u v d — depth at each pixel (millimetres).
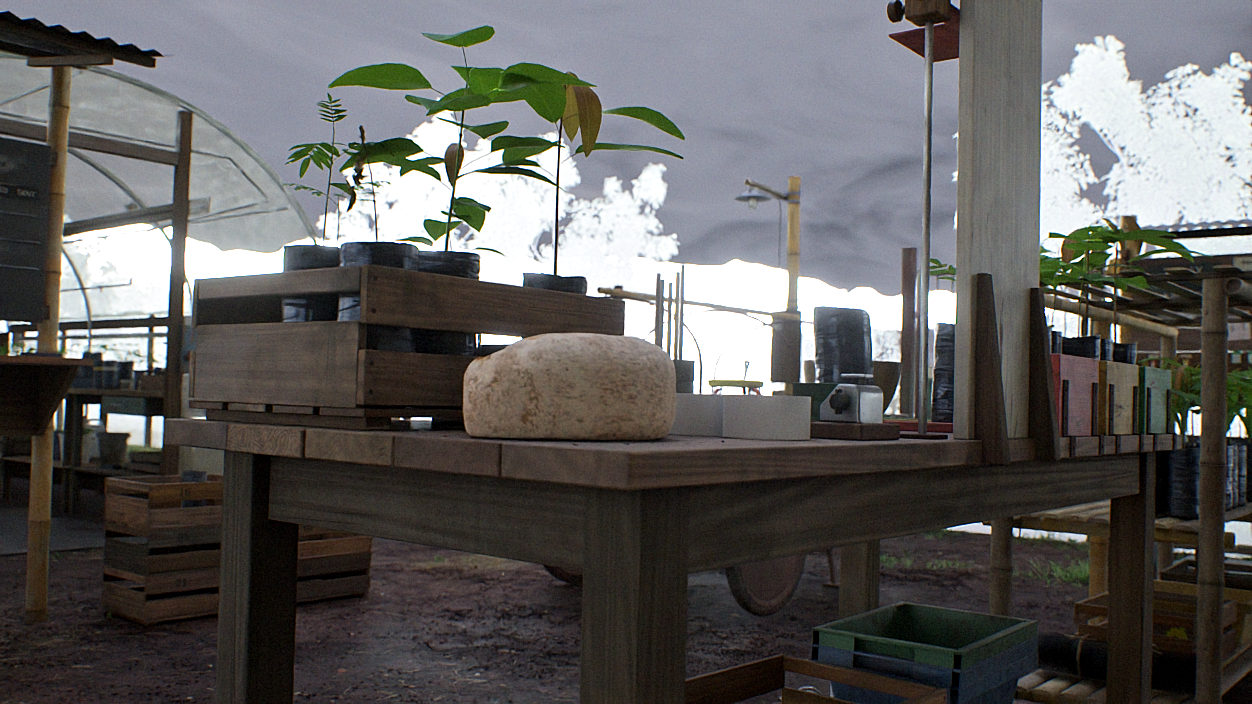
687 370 2042
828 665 1984
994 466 1608
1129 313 4030
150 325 8113
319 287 1206
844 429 1303
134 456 6742
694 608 4480
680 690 1001
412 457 1061
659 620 977
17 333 9727
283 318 1284
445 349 1289
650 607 967
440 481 1162
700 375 4113
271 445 1213
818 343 1638
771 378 8238
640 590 959
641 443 1044
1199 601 2655
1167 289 3208
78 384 7153
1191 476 2834
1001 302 1532
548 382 1033
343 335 1177
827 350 1624
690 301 4807
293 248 1275
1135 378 2046
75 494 6977
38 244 3798
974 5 1464
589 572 996
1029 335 1617
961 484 1516
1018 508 1683
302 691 3065
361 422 1178
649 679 966
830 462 1140
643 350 1106
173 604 3886
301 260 1270
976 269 1464
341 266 1224
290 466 1336
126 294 34382
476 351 1323
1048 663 3005
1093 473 1968
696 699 1865
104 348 7880
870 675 1925
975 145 1462
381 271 1171
